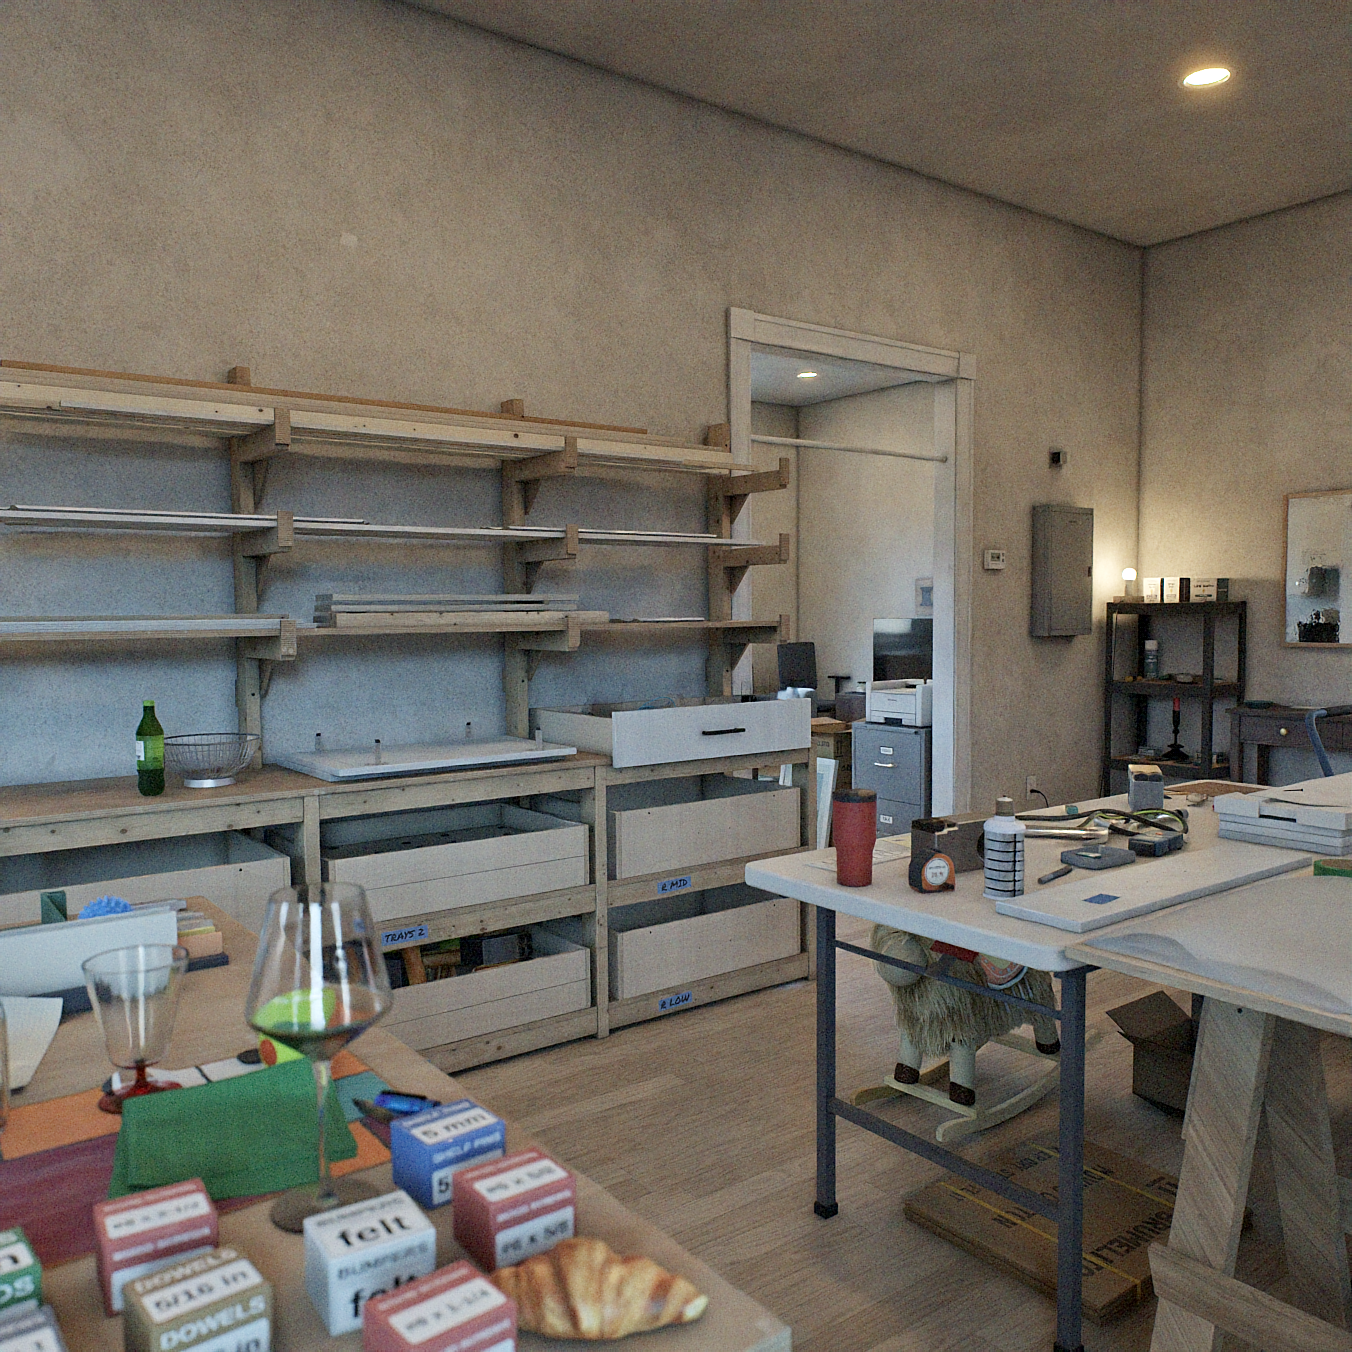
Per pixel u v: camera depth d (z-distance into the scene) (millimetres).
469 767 3204
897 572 9673
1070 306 5596
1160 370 5902
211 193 3195
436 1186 804
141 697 3142
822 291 4602
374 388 3502
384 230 3499
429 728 3659
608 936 3488
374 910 2981
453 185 3629
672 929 3570
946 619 5204
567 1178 754
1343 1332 1538
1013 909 1919
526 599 3550
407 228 3543
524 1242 735
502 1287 670
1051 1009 1945
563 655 3947
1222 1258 1707
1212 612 5390
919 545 9468
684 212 4175
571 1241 685
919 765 5343
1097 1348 1975
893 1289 2150
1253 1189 2508
